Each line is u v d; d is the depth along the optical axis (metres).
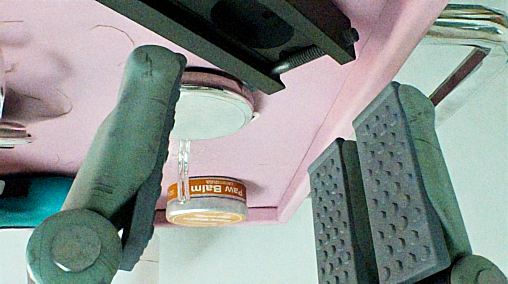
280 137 0.274
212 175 0.344
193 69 0.194
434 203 0.089
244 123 0.219
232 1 0.147
